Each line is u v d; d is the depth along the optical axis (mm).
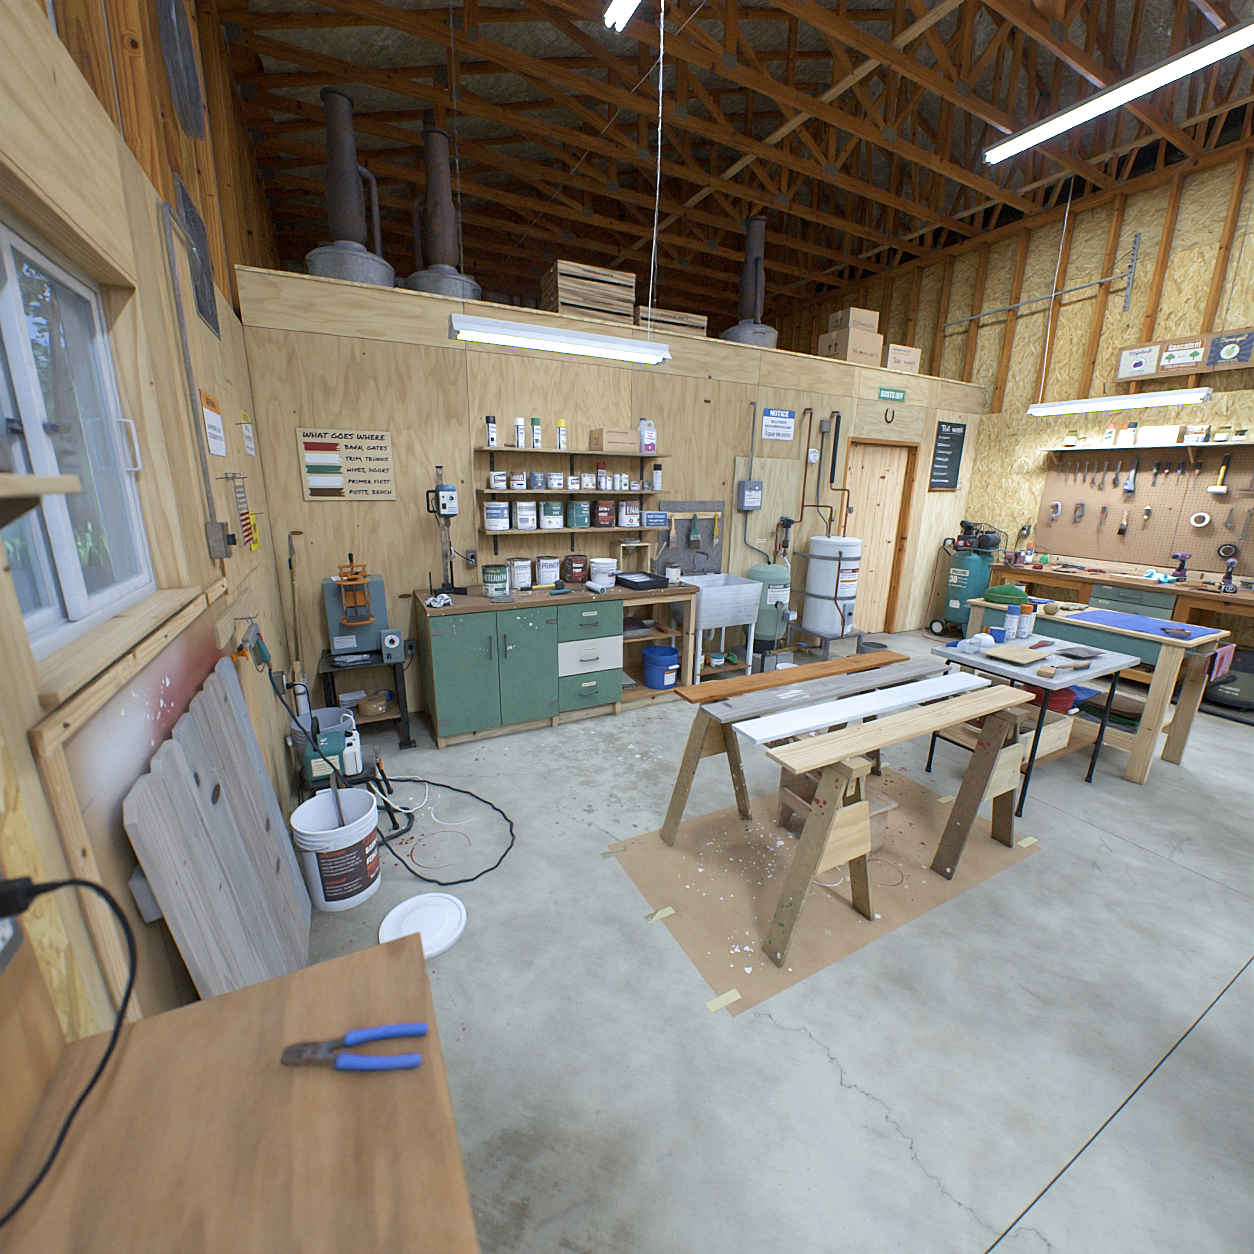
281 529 3212
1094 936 1966
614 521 4004
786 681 2426
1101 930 1994
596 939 1947
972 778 2250
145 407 1363
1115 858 2393
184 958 967
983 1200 1216
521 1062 1520
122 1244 488
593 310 4164
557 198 5469
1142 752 2985
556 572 3864
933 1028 1627
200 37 2935
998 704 2191
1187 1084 1455
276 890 1576
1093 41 4219
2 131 772
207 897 1090
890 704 2180
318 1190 536
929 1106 1414
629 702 3940
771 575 4479
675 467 4335
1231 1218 1168
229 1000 737
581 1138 1339
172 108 1866
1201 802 2831
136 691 1050
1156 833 2570
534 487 3674
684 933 1978
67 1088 618
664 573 4515
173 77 1757
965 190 5585
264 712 2364
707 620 4108
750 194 5123
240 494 2301
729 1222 1181
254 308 2909
